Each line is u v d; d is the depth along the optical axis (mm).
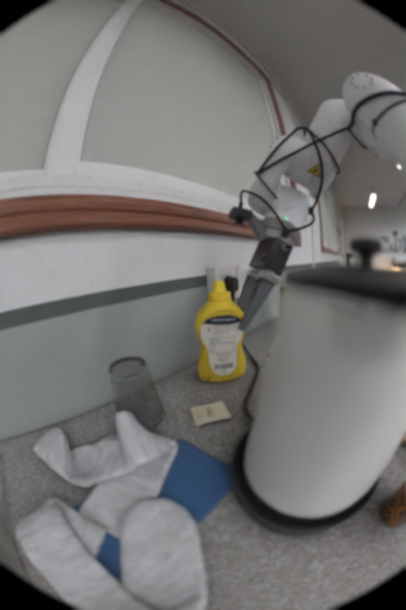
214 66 397
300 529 63
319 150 203
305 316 90
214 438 216
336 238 2847
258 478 109
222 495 129
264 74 644
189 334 428
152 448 164
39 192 180
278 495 87
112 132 254
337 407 68
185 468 167
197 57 330
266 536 73
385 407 53
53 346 223
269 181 276
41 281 205
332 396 71
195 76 352
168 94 312
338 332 70
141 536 70
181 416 262
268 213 319
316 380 80
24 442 144
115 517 86
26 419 174
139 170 311
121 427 174
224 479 149
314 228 1274
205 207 427
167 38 219
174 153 368
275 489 91
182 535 78
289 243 310
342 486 60
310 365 84
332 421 69
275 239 298
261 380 343
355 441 59
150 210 306
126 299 312
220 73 427
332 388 71
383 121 72
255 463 118
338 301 68
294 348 96
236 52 448
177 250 381
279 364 110
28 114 132
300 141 220
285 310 111
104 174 261
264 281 306
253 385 322
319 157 207
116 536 64
